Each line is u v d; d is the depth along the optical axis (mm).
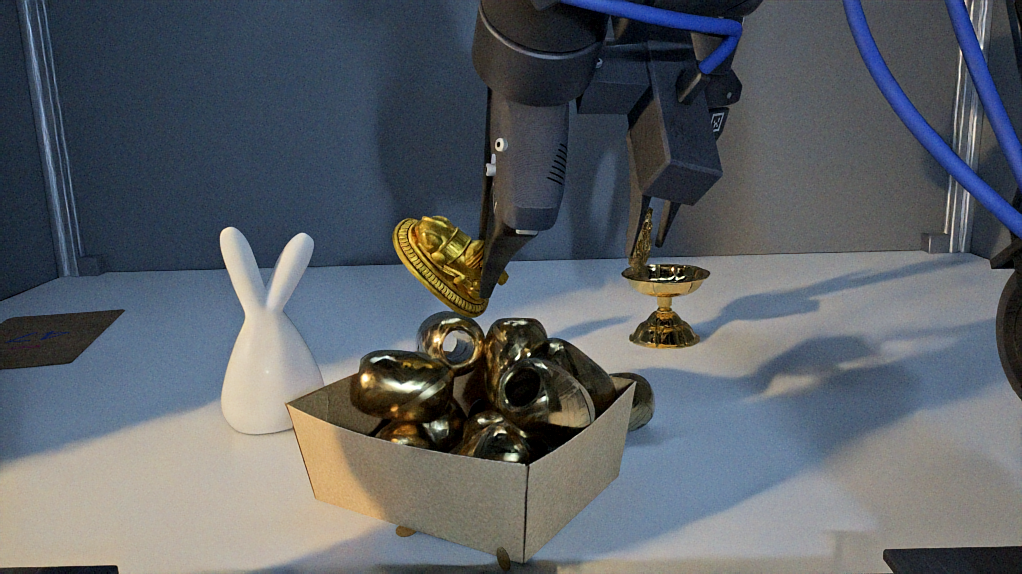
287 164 1232
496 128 386
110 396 734
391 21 1185
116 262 1268
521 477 431
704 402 678
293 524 505
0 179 1113
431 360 533
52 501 544
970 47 308
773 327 880
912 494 518
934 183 1228
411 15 1183
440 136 1221
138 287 1161
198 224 1254
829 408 658
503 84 370
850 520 490
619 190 1235
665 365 771
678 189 379
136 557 474
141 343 892
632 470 562
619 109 403
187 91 1210
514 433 474
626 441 608
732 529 484
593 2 315
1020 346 314
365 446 476
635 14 318
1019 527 477
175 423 668
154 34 1193
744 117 1210
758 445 595
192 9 1185
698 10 346
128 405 711
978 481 532
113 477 576
